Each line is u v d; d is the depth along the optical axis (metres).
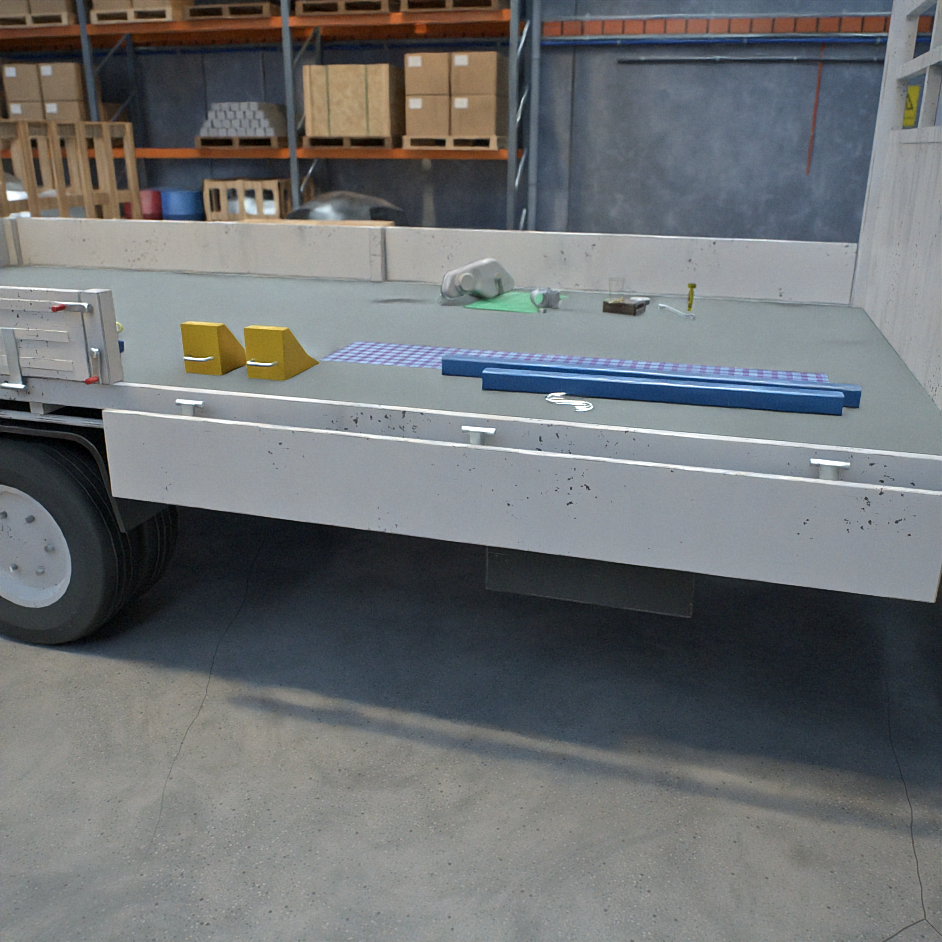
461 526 2.100
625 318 3.274
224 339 2.431
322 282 4.085
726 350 2.773
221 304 3.517
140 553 2.919
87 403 2.390
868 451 1.859
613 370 2.311
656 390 2.192
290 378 2.409
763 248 3.615
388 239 4.059
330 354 2.682
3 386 2.408
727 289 3.710
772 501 1.871
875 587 1.864
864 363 2.622
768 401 2.133
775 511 1.876
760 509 1.884
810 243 3.558
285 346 2.363
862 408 2.167
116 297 3.675
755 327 3.131
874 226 3.432
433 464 2.071
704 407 2.165
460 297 3.700
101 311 2.266
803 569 1.897
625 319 3.255
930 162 2.545
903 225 2.863
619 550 2.005
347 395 2.249
